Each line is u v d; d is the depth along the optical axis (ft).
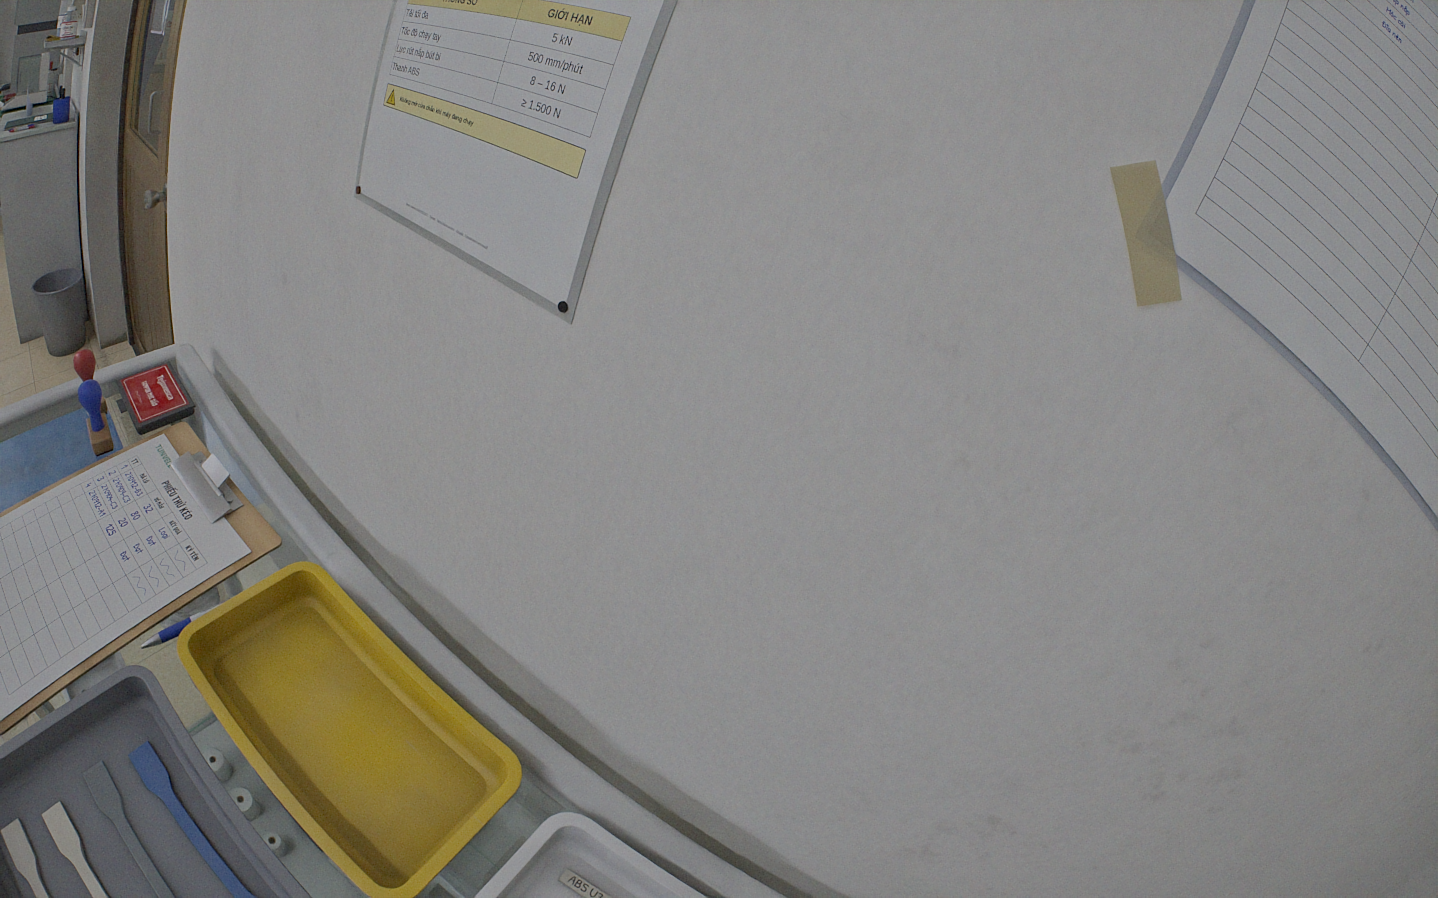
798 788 1.099
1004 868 0.929
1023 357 0.646
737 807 1.221
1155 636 0.661
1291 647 0.550
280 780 0.832
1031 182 0.570
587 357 0.953
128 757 0.721
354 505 1.580
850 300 0.725
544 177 0.863
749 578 0.956
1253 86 0.387
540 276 0.935
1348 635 0.493
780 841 1.204
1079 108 0.510
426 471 1.303
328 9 0.976
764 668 1.014
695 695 1.129
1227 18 0.372
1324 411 0.461
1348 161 0.349
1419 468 0.386
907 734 0.921
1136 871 0.782
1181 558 0.615
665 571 1.039
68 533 0.981
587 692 1.308
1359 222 0.366
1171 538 0.616
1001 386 0.671
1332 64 0.313
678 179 0.771
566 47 0.761
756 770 1.135
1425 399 0.364
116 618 0.926
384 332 1.210
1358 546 0.466
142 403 1.424
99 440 1.207
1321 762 0.542
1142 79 0.459
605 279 0.884
